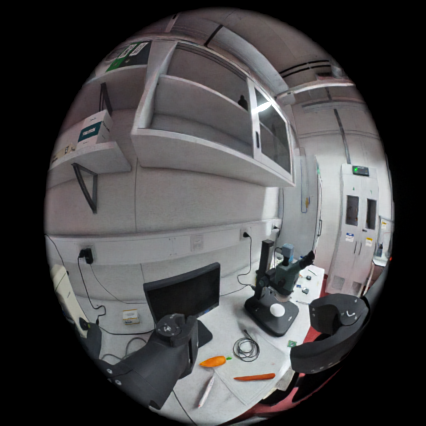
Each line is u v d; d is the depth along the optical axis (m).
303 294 0.551
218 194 0.770
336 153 1.133
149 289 0.240
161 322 0.131
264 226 1.018
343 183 0.893
